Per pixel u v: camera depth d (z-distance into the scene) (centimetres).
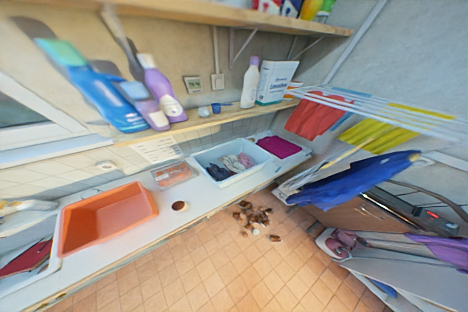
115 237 57.5
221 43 48.7
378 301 100.5
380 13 47.1
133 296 96.9
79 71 29.7
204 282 104.2
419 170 63.1
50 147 50.9
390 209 73.1
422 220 60.6
